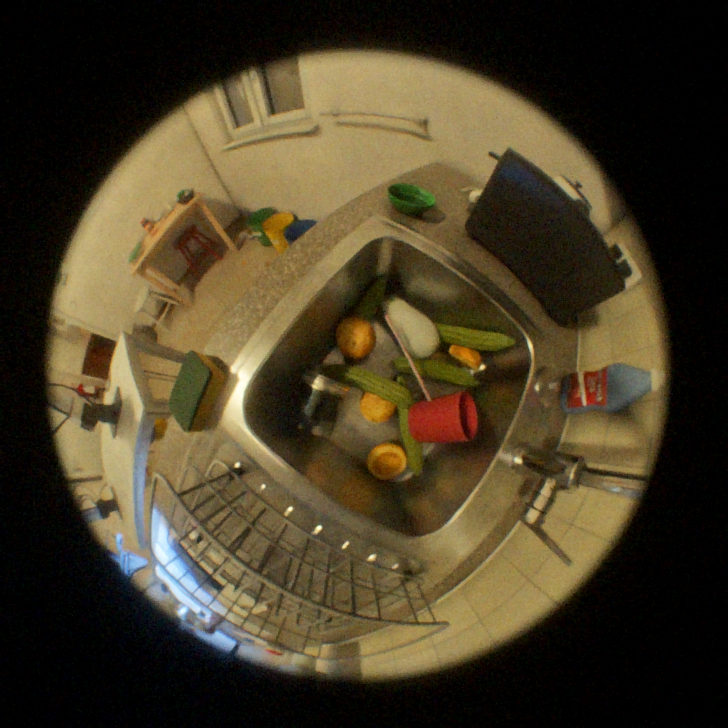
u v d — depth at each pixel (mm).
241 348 206
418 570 151
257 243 1323
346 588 144
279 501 176
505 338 230
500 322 235
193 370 167
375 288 318
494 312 230
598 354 144
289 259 230
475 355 296
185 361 171
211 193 889
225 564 72
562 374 195
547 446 178
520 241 167
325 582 87
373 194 263
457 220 253
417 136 267
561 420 184
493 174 111
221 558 143
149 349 388
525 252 174
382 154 401
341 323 308
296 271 226
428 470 293
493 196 141
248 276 1250
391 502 238
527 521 90
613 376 79
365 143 372
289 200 916
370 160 450
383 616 117
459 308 280
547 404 182
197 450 178
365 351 308
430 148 294
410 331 308
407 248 246
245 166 652
